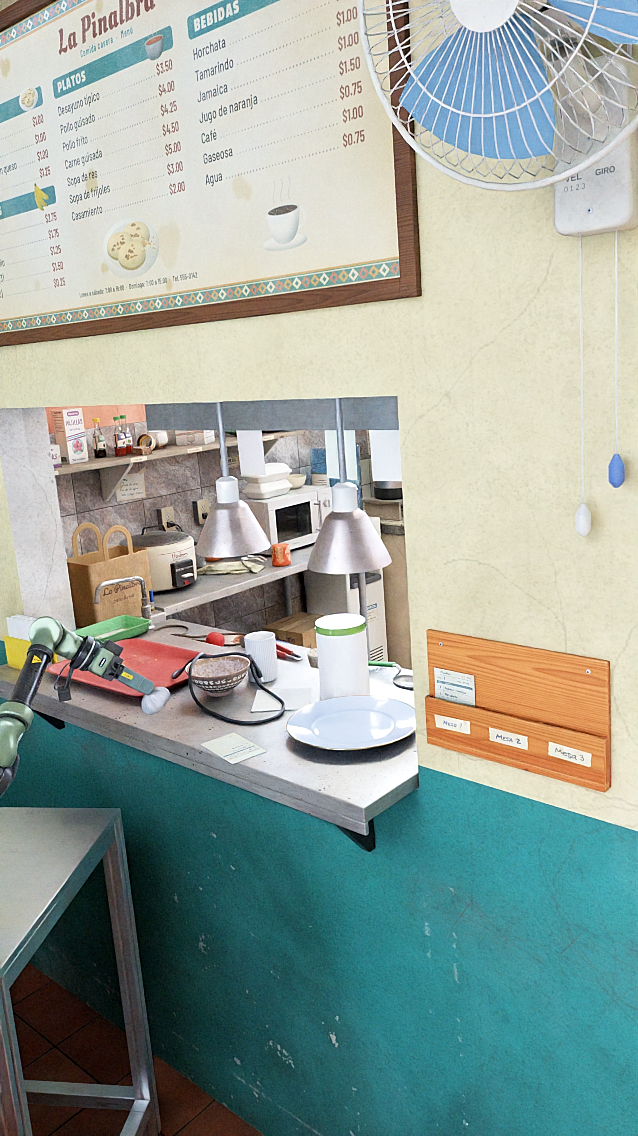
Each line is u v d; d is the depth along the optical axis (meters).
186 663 2.134
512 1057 1.608
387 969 1.779
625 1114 1.472
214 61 1.579
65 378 2.091
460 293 1.356
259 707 1.970
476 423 1.384
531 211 1.256
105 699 2.100
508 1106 1.640
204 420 2.029
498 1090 1.648
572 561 1.325
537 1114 1.597
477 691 1.478
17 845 1.906
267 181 1.556
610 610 1.301
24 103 1.966
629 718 1.317
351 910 1.814
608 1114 1.494
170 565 3.738
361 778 1.616
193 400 1.809
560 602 1.353
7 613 2.517
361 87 1.392
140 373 1.904
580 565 1.318
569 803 1.417
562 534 1.327
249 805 1.965
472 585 1.452
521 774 1.466
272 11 1.474
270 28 1.484
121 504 4.104
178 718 1.954
